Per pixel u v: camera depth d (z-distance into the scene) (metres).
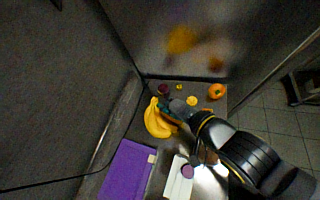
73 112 0.347
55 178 0.318
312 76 1.040
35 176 0.273
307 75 1.154
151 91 0.604
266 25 0.298
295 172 0.114
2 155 0.218
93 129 0.429
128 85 0.576
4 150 0.220
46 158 0.291
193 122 0.207
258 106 1.248
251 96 0.615
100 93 0.441
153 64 0.556
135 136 0.501
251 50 0.373
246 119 1.209
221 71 0.494
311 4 0.242
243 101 0.685
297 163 0.953
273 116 1.169
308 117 1.099
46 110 0.280
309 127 1.058
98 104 0.438
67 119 0.332
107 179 0.344
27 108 0.246
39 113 0.267
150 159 0.346
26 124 0.247
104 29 0.420
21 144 0.243
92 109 0.414
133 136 0.502
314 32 0.295
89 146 0.421
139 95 0.608
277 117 1.157
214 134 0.177
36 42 0.246
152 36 0.411
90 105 0.403
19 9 0.216
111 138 0.498
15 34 0.216
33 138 0.262
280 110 1.182
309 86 1.054
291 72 1.188
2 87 0.208
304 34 0.296
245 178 0.132
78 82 0.351
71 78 0.329
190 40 0.391
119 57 0.522
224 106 0.484
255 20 0.294
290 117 1.132
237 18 0.299
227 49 0.390
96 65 0.407
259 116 1.197
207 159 0.332
